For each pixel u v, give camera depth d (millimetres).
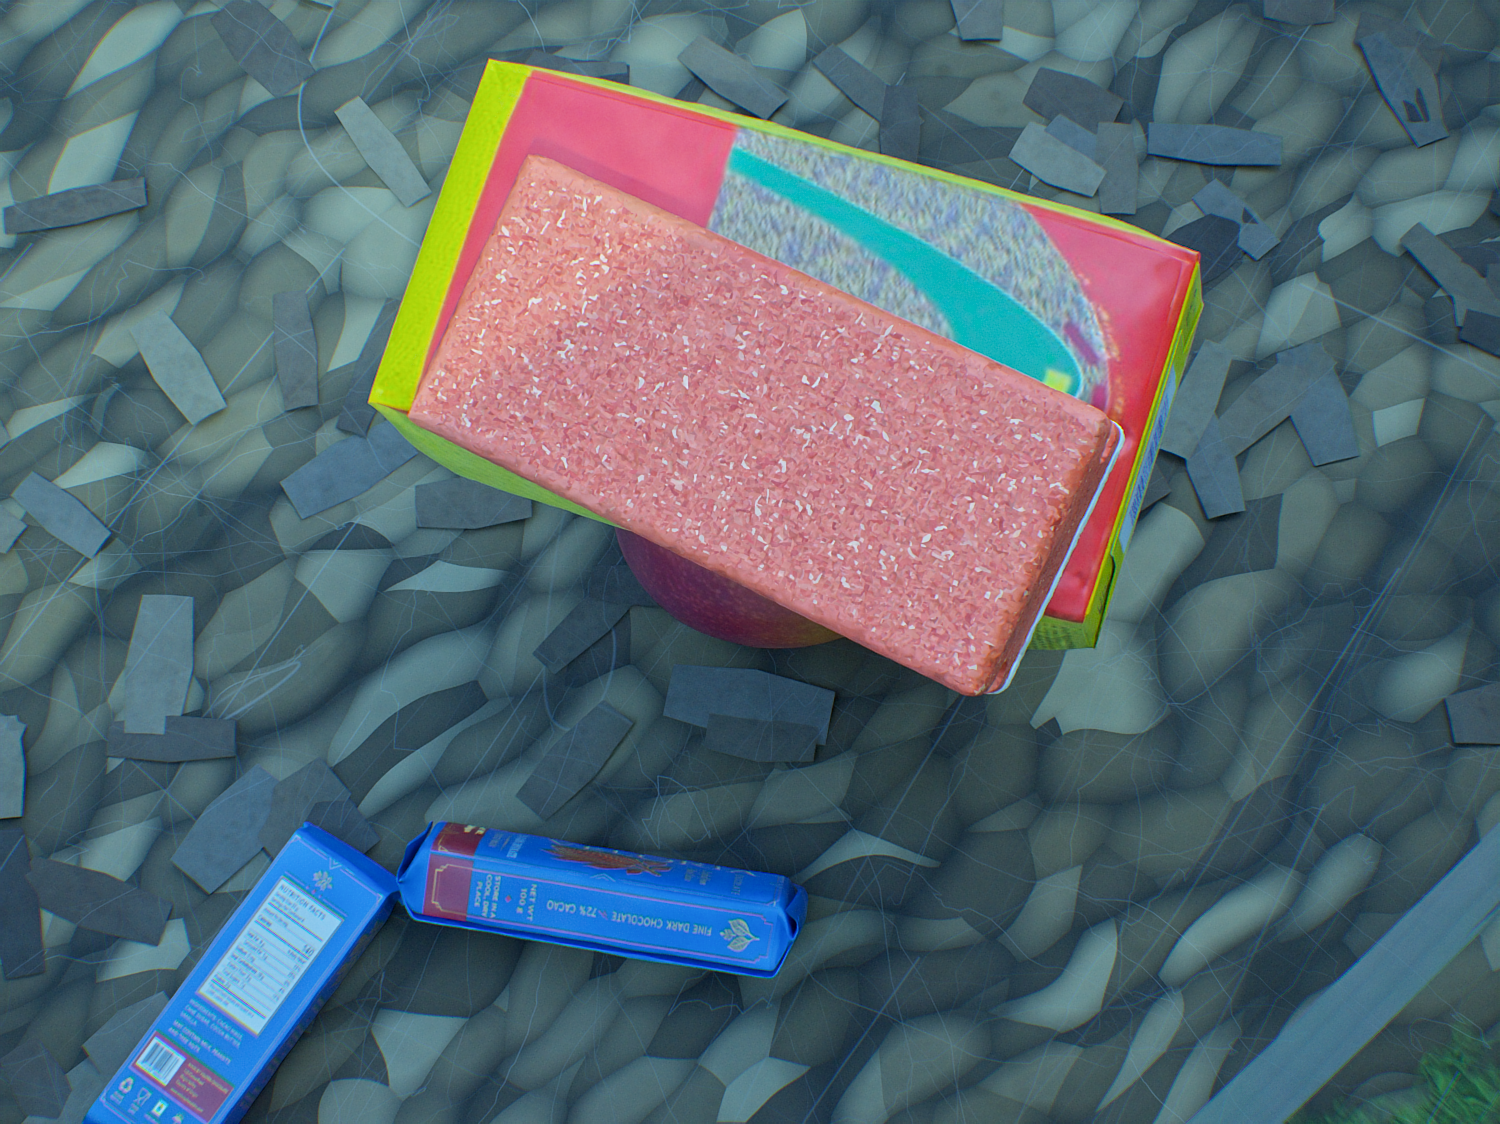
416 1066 727
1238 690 766
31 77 845
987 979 735
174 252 820
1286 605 776
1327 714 764
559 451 583
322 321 811
